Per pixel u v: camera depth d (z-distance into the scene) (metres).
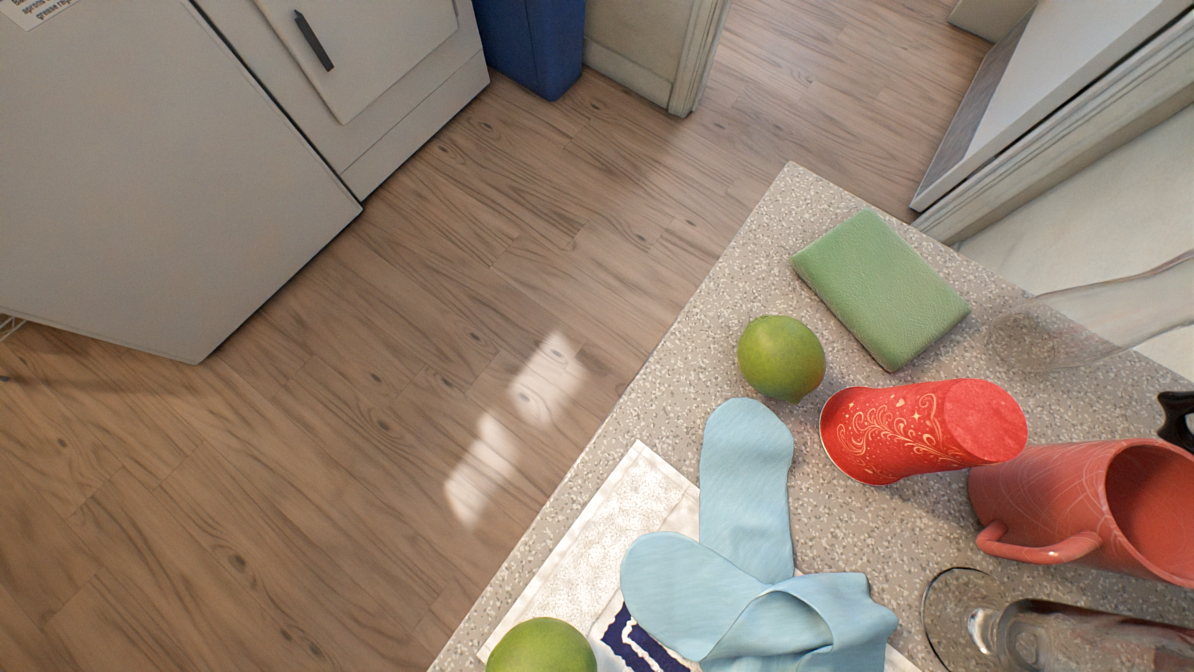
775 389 0.320
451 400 1.265
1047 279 0.891
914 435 0.267
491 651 0.271
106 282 0.954
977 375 0.369
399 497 1.176
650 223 1.471
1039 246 0.983
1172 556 0.263
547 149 1.568
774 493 0.333
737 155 1.571
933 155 1.583
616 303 1.373
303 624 1.077
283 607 1.088
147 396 1.256
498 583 0.313
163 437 1.219
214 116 0.942
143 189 0.912
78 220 0.854
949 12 1.833
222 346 1.309
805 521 0.329
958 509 0.334
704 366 0.368
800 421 0.354
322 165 1.230
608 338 1.334
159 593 1.094
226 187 1.047
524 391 1.276
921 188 1.481
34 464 1.191
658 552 0.315
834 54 1.743
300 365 1.293
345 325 1.336
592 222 1.470
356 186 1.405
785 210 0.421
